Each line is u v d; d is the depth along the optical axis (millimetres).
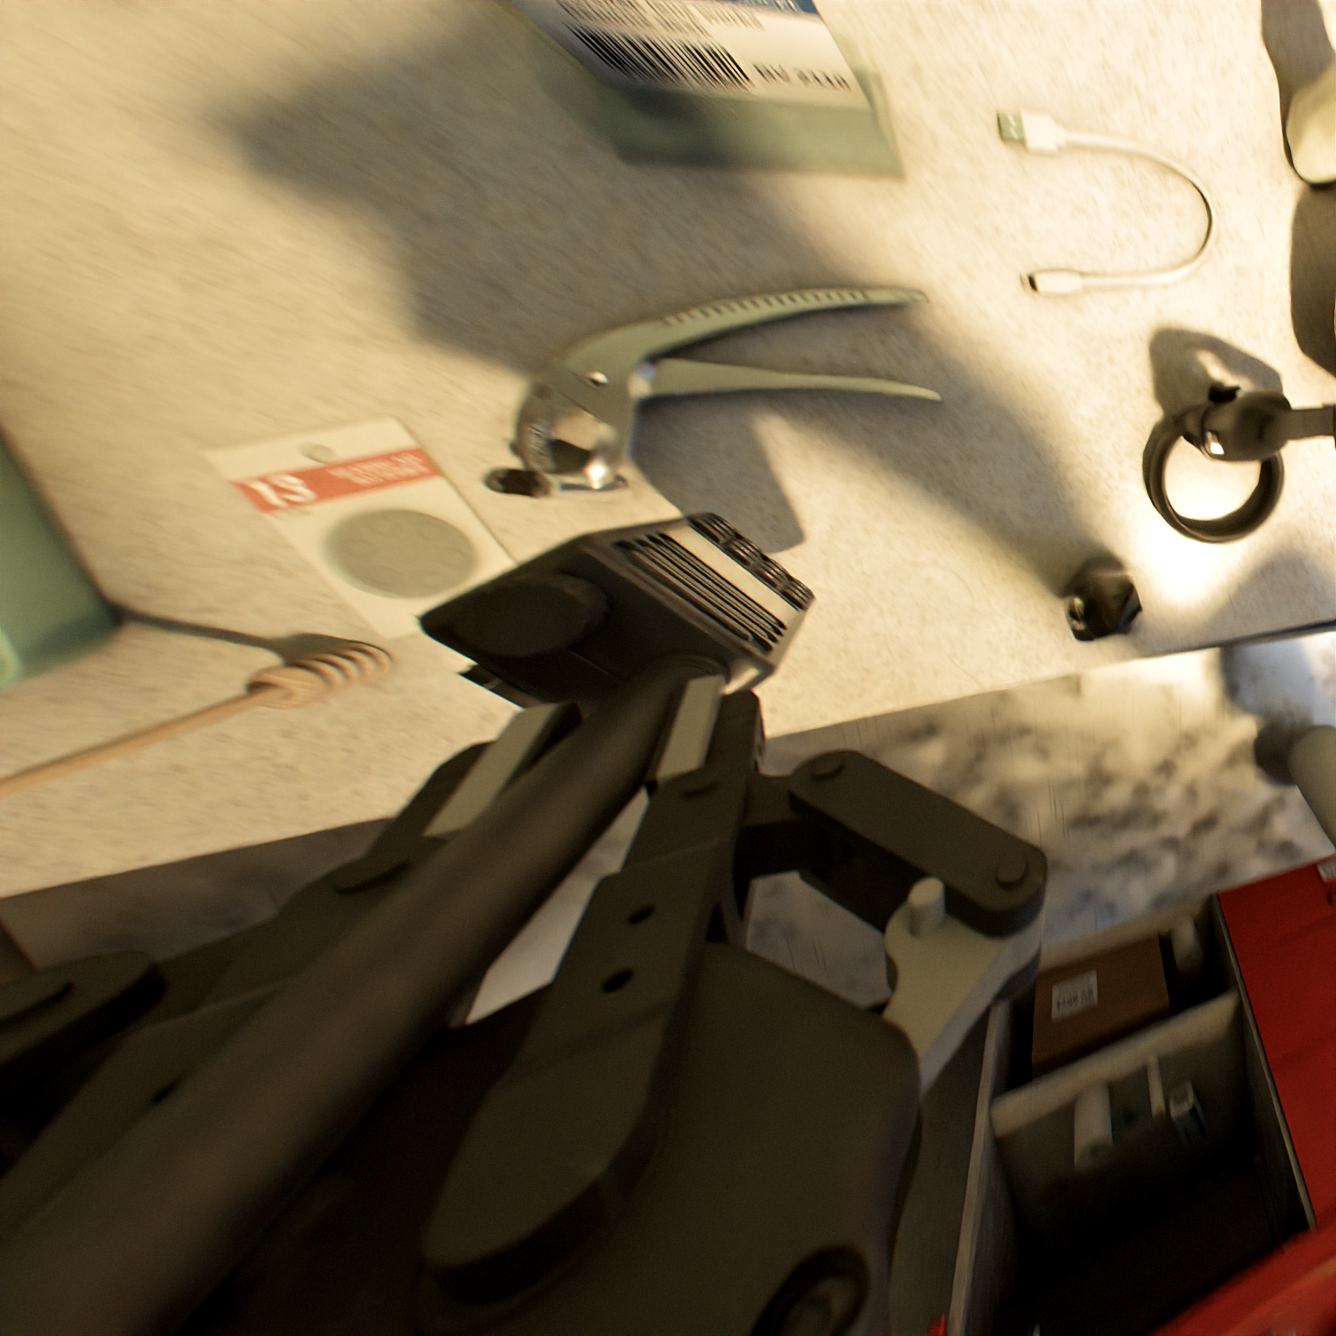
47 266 178
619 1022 56
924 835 88
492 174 208
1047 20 261
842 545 284
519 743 92
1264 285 335
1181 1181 1129
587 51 196
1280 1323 684
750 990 65
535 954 372
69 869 212
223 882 334
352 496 215
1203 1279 696
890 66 244
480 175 207
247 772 224
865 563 290
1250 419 234
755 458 261
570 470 238
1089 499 327
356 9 188
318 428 208
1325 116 282
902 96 248
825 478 274
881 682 309
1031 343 294
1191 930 1253
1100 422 318
